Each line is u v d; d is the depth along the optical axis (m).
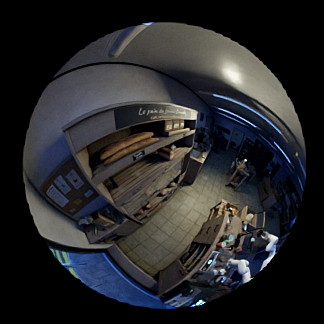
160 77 0.489
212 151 4.050
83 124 0.144
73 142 0.131
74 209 0.289
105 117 0.222
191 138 1.230
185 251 0.726
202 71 0.253
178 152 1.182
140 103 0.306
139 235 1.075
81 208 0.394
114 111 0.240
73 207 0.282
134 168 0.880
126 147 0.490
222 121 3.606
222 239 0.358
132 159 0.480
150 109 0.391
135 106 0.309
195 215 1.481
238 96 0.365
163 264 0.511
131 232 1.002
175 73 0.431
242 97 0.309
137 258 0.574
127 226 0.800
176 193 2.012
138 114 0.354
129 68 0.199
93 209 0.585
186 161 1.559
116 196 0.574
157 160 1.020
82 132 0.157
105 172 0.347
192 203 1.753
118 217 0.687
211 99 1.232
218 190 1.987
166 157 0.986
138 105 0.318
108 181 0.694
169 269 0.330
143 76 0.369
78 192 0.373
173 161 0.970
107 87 0.237
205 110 2.223
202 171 2.691
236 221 0.503
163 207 1.692
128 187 0.669
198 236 0.900
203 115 2.198
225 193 1.853
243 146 2.991
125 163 0.447
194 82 0.605
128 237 0.977
